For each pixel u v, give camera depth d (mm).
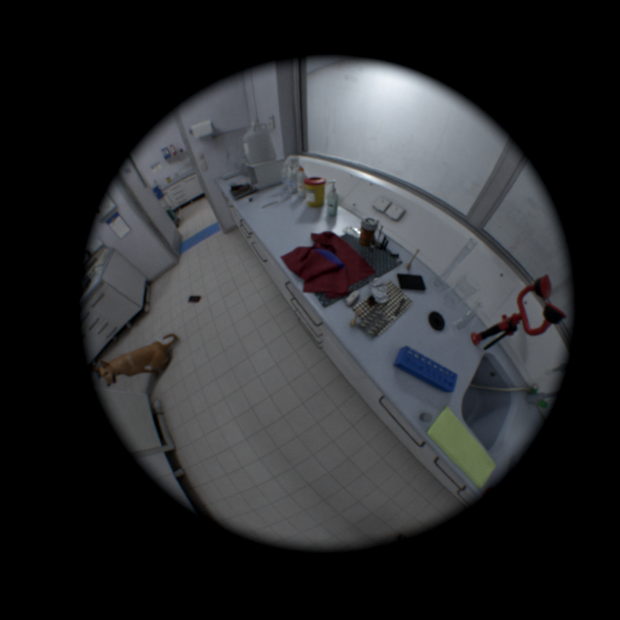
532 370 320
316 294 534
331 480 766
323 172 933
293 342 1339
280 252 643
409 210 653
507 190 303
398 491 676
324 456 874
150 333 1260
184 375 1095
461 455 253
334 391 1143
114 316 942
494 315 458
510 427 260
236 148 1284
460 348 442
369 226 563
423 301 536
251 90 669
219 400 1034
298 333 1382
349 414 1050
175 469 595
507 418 301
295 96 658
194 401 991
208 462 728
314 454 881
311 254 572
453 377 366
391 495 662
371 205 760
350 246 649
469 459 239
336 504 644
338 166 868
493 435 303
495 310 455
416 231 644
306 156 1128
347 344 455
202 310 1459
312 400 1103
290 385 1155
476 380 536
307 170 1017
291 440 931
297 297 856
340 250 645
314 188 744
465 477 210
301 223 759
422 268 624
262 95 670
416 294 551
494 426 332
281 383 1159
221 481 656
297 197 938
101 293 700
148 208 1140
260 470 773
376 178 752
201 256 1903
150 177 1924
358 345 453
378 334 468
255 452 851
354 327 482
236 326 1389
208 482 620
